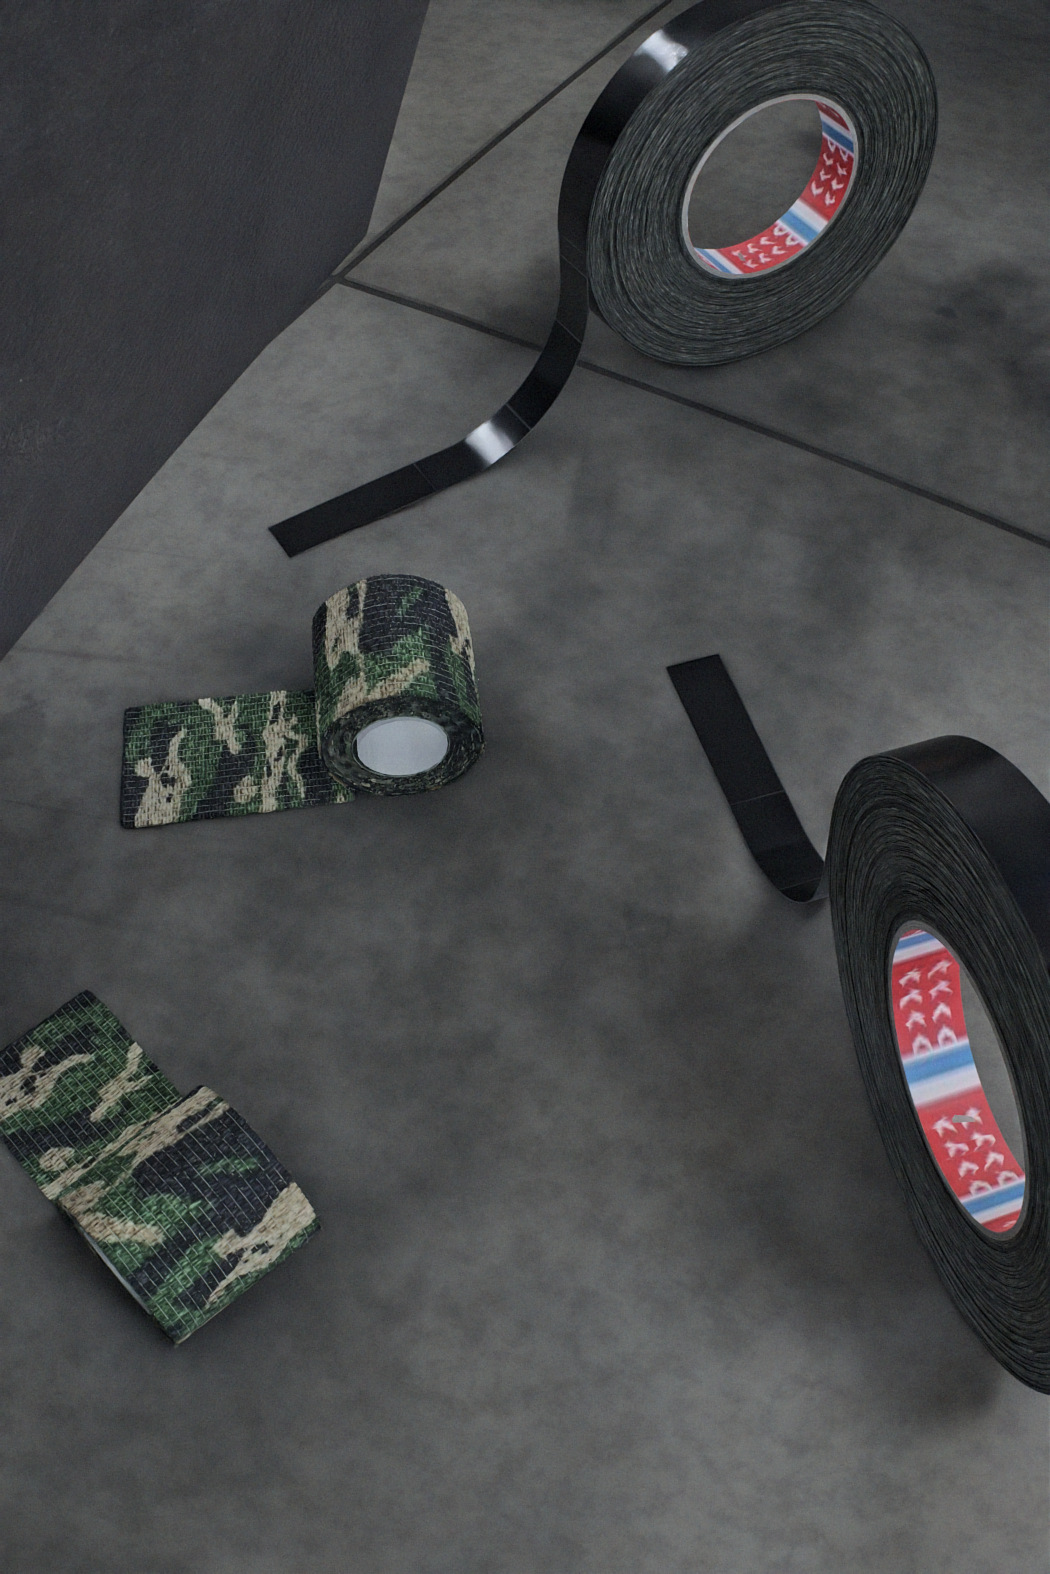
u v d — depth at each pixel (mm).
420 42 862
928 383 684
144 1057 528
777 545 636
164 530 659
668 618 618
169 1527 444
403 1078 521
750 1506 440
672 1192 495
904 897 423
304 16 161
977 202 757
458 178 783
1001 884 360
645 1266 482
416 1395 464
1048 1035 355
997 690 592
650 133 586
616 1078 517
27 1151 511
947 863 388
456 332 716
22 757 600
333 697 551
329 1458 455
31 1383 470
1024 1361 415
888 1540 431
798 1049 519
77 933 557
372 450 677
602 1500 444
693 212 758
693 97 582
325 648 565
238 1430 460
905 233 744
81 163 138
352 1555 438
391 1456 454
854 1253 480
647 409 682
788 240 670
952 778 384
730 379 690
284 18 157
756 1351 466
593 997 533
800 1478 444
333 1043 529
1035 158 778
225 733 599
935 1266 473
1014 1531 429
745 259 668
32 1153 511
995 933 370
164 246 163
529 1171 501
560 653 612
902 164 659
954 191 762
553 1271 483
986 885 368
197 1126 460
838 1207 489
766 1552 432
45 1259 492
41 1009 541
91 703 612
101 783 591
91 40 127
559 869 560
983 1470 440
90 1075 525
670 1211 492
